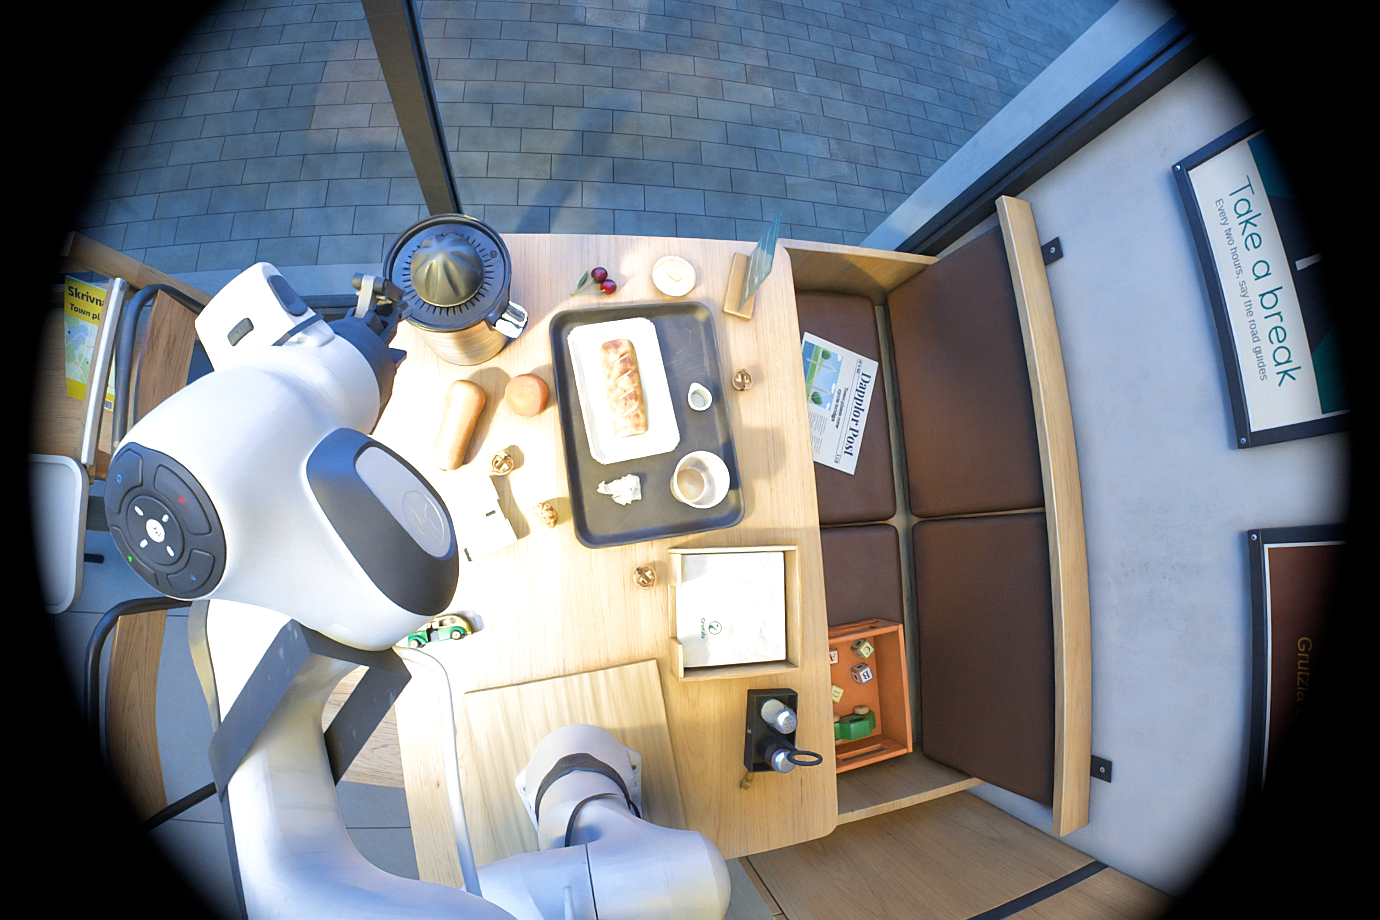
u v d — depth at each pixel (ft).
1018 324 3.202
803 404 3.122
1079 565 2.879
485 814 2.449
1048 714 2.935
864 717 3.751
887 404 4.649
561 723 2.561
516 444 2.736
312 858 0.688
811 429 4.135
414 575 0.871
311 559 0.758
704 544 2.885
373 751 3.158
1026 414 3.172
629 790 2.316
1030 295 3.053
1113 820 2.543
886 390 4.665
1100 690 2.761
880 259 3.889
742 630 2.772
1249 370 1.945
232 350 0.966
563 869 1.431
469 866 0.808
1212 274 2.058
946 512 3.836
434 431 2.651
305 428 0.832
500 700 2.512
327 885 0.607
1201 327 2.193
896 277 4.195
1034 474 3.122
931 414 3.945
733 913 3.339
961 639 3.637
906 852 3.101
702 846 1.546
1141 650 2.523
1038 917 2.236
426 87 2.290
